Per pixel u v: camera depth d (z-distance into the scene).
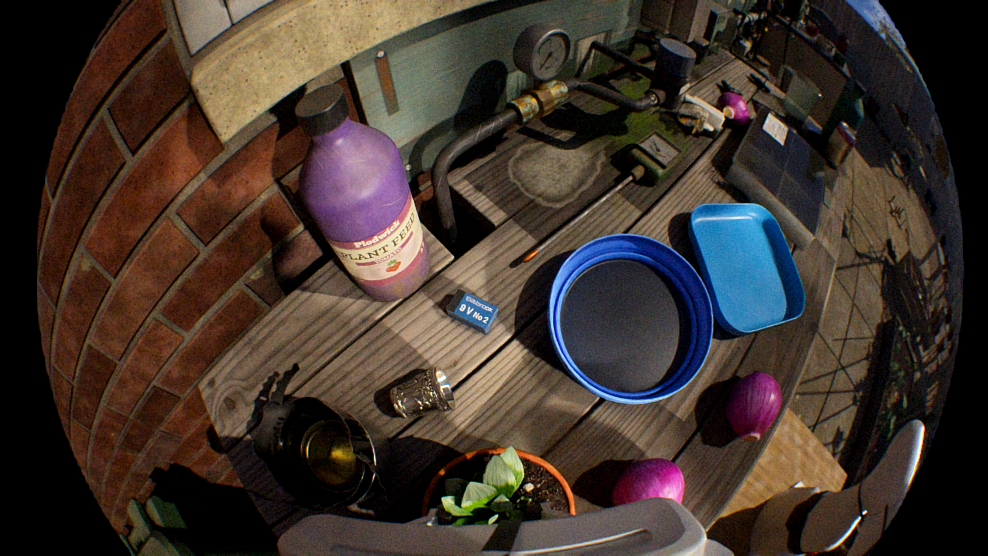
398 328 0.384
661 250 0.396
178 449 0.373
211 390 0.337
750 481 0.427
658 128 0.531
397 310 0.393
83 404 0.133
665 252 0.394
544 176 0.477
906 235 1.510
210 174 0.245
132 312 0.219
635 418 0.335
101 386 0.181
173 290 0.270
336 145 0.234
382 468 0.277
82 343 0.140
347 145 0.238
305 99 0.213
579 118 0.535
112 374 0.205
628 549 0.110
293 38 0.192
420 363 0.366
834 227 0.449
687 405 0.337
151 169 0.179
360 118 0.345
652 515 0.137
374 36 0.244
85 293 0.140
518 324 0.385
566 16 0.400
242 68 0.176
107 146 0.116
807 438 0.442
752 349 0.360
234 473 0.571
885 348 1.021
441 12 0.268
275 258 0.376
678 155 0.454
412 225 0.332
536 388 0.354
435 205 0.547
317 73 0.233
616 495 0.269
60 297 0.092
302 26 0.190
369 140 0.253
